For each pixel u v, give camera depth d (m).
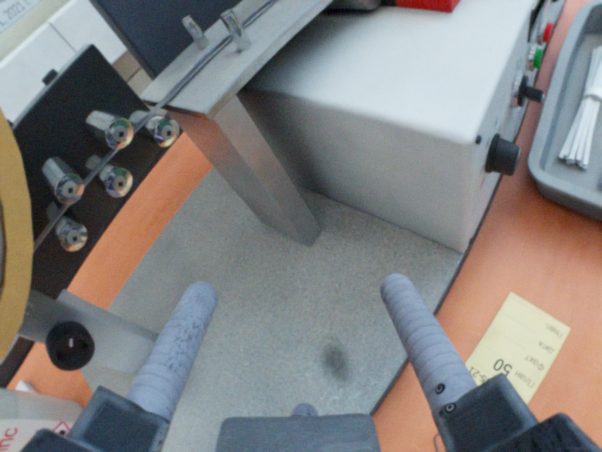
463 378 0.095
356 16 0.246
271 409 0.253
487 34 0.187
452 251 0.263
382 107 0.185
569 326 0.214
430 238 0.269
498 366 0.224
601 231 0.234
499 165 0.193
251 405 0.260
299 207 0.278
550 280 0.237
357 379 0.243
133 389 0.096
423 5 0.218
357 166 0.246
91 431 0.072
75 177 0.143
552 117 0.263
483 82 0.169
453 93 0.172
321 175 0.296
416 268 0.268
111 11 0.163
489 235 0.277
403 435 0.226
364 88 0.198
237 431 0.061
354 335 0.261
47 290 0.181
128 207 0.484
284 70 0.238
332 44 0.235
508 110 0.218
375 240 0.294
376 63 0.207
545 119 0.262
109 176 0.158
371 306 0.267
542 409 0.195
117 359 0.264
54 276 0.182
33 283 0.172
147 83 0.523
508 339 0.230
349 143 0.226
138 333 0.281
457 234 0.236
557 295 0.229
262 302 0.304
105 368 0.331
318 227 0.310
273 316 0.293
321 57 0.231
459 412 0.083
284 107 0.235
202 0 0.204
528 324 0.228
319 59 0.230
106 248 0.459
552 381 0.201
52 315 0.204
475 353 0.236
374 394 0.233
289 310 0.291
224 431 0.062
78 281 0.451
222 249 0.350
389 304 0.155
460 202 0.202
